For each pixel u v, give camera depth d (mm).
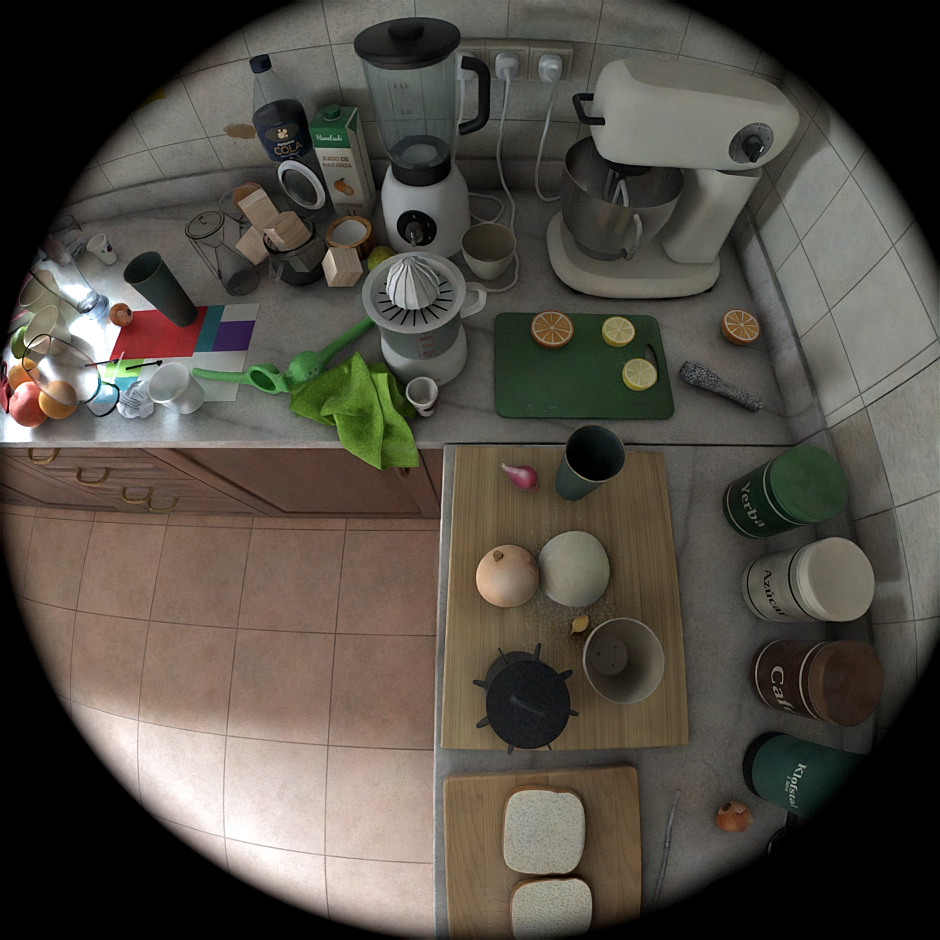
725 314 742
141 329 759
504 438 687
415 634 1407
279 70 648
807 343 666
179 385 703
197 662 1352
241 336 752
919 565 449
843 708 414
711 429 698
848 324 574
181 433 683
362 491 1115
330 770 1250
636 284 763
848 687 422
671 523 625
